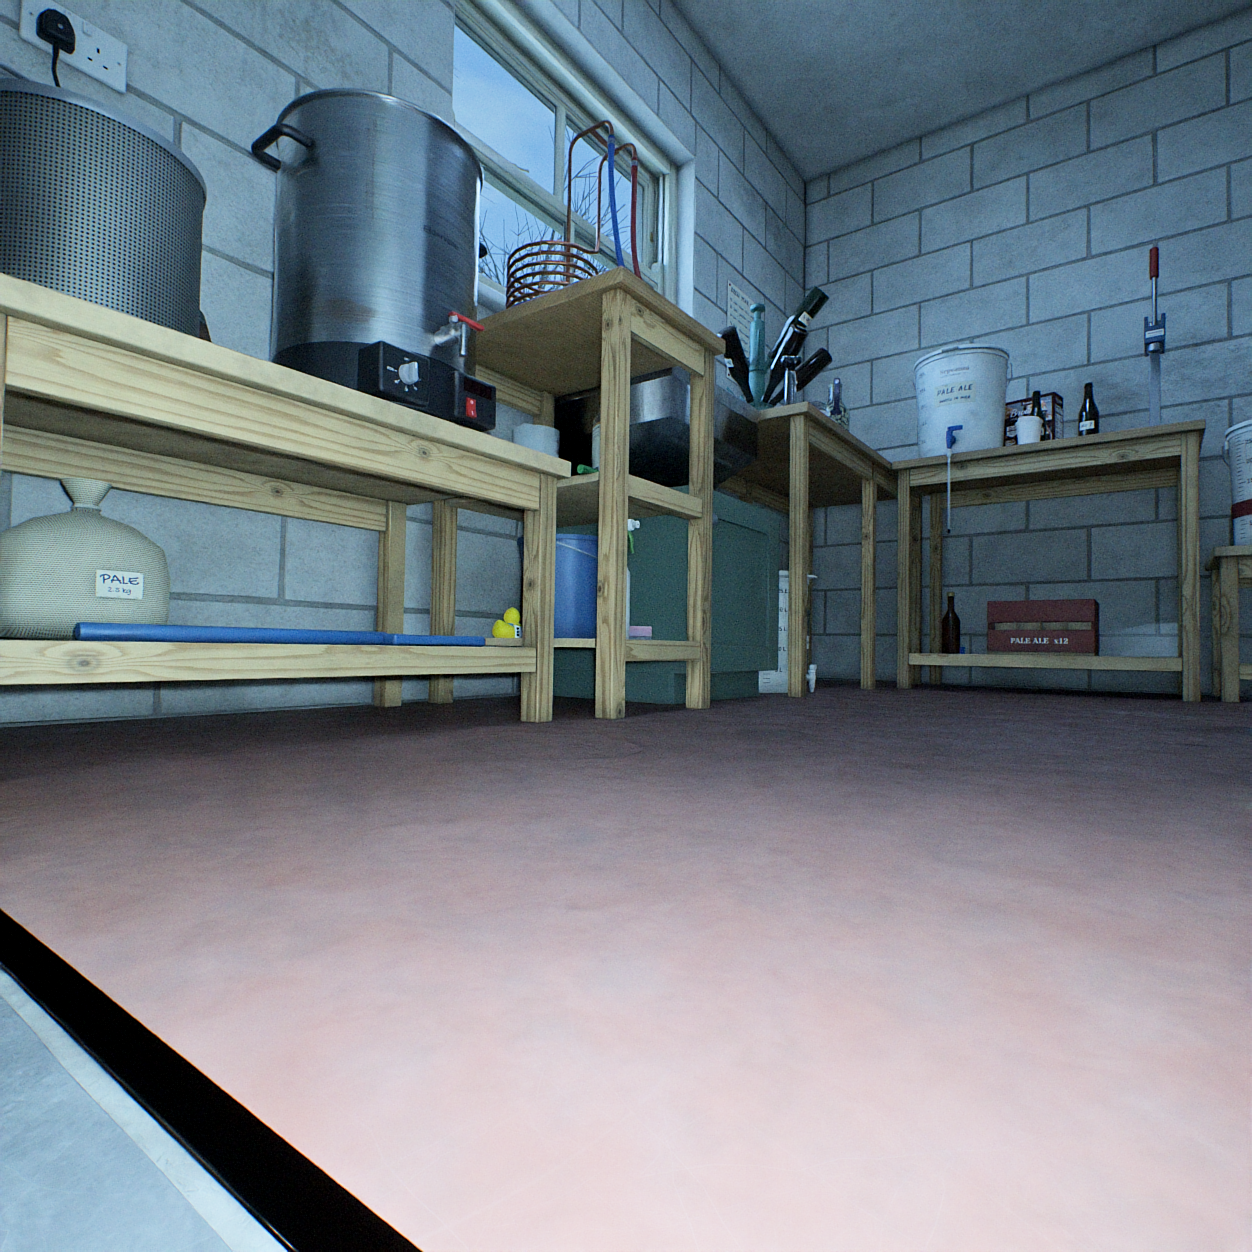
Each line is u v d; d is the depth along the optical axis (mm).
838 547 3576
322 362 1074
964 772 855
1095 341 2957
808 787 745
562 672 2051
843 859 489
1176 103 2823
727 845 519
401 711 1510
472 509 1787
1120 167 2926
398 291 1096
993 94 3139
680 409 1887
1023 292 3122
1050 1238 174
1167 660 2320
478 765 847
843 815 620
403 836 529
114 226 861
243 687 1428
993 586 3154
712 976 311
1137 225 2885
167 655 835
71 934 344
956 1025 273
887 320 3469
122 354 800
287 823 562
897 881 444
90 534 954
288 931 352
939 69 3009
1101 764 935
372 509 1594
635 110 2602
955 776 826
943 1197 187
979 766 902
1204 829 591
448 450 1169
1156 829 589
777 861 482
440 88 1829
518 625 1769
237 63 1423
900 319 3432
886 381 3462
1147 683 2817
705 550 1709
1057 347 3038
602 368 1456
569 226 1699
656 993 295
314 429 983
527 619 1350
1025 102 3142
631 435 1938
